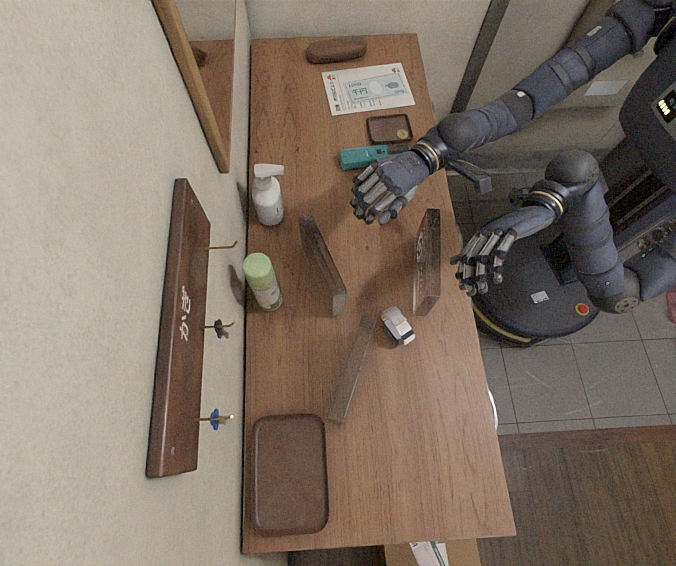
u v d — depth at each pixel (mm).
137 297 338
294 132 971
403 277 833
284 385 752
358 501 682
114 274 302
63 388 236
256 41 1085
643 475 1519
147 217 367
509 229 580
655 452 1549
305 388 750
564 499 1488
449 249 857
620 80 1419
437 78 1305
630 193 1138
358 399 743
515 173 2024
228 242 701
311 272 836
